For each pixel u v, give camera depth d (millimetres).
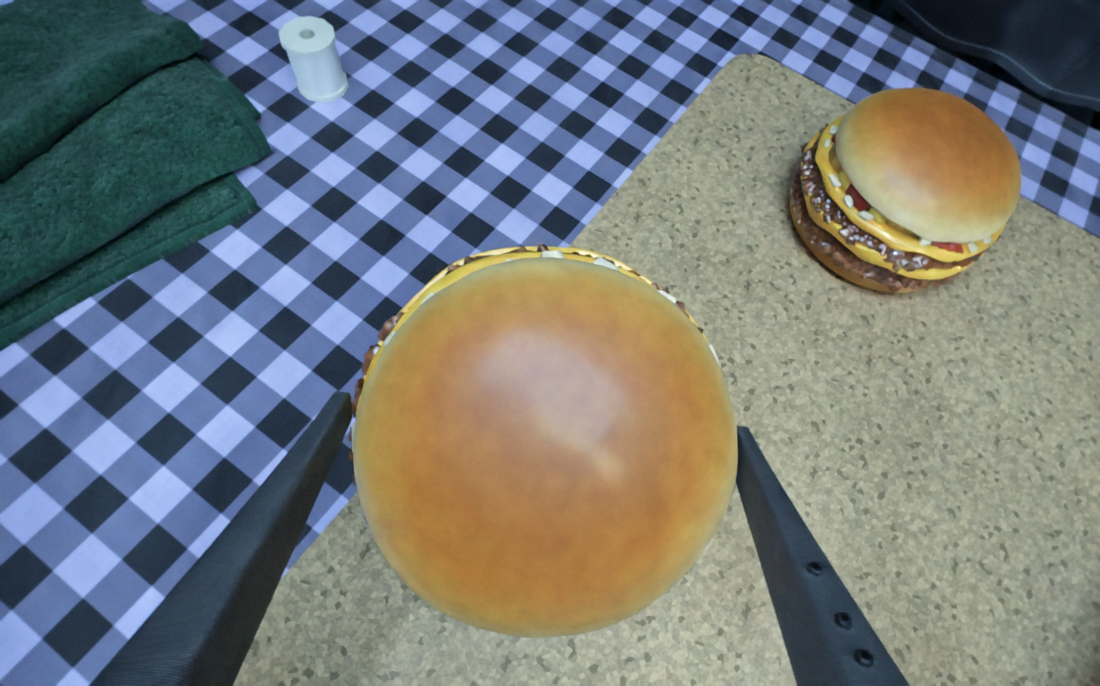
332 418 128
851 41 395
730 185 323
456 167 310
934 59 397
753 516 126
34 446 228
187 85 284
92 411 236
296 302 267
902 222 259
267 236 279
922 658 230
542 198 308
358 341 262
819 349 285
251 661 204
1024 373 293
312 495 119
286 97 317
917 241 266
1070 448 278
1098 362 301
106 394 239
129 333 251
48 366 242
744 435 139
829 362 282
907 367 286
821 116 356
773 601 113
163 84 281
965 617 239
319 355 257
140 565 215
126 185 259
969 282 314
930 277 277
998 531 256
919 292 307
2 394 235
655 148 329
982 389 286
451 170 309
